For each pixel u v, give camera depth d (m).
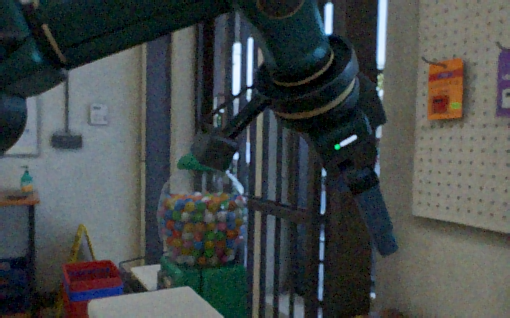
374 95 0.306
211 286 1.004
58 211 3.196
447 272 0.986
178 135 2.677
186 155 1.033
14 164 3.045
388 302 1.146
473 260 0.929
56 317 2.991
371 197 0.316
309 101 0.272
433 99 0.956
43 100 3.106
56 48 0.250
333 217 1.074
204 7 0.270
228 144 0.294
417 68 1.055
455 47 0.932
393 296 1.130
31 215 2.670
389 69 1.135
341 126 0.287
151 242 2.678
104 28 0.256
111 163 3.352
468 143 0.907
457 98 0.907
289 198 1.782
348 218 1.066
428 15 0.992
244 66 1.641
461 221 0.924
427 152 0.999
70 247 3.250
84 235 3.291
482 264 0.911
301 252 1.771
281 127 1.317
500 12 0.843
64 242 3.228
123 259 3.439
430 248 1.027
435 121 0.979
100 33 0.257
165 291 0.775
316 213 1.156
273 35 0.252
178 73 2.653
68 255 3.247
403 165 1.097
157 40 2.621
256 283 1.784
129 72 3.374
